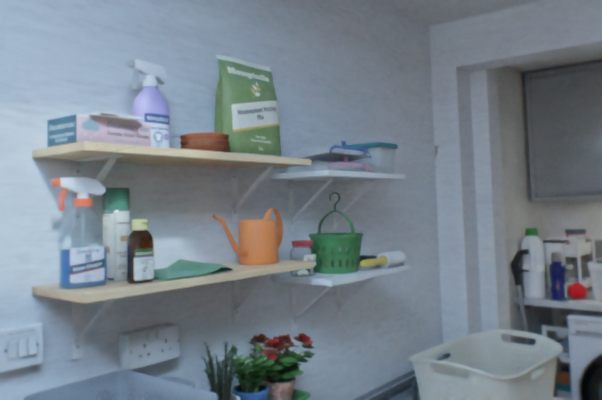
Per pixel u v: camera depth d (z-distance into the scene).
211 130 1.556
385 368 2.164
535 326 3.256
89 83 1.281
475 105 2.644
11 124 1.142
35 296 1.157
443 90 2.587
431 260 2.511
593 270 2.867
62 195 1.110
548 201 3.551
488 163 2.595
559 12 2.282
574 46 2.254
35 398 1.107
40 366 1.156
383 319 2.175
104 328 1.272
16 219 1.138
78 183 1.126
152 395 1.195
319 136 1.933
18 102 1.155
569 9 2.259
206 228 1.520
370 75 2.212
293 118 1.832
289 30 1.844
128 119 1.165
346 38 2.099
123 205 1.210
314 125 1.915
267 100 1.568
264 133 1.541
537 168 3.245
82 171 1.251
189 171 1.487
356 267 1.732
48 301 1.177
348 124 2.073
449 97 2.567
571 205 3.466
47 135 1.143
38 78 1.191
